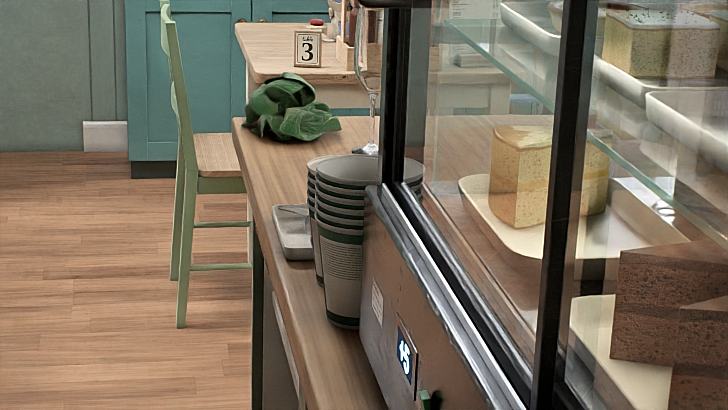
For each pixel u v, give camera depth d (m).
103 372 3.262
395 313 1.045
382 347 1.104
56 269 3.924
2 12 4.940
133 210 4.479
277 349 2.153
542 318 0.728
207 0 4.619
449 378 0.866
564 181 0.702
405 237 1.043
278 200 1.672
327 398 1.141
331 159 1.295
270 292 2.119
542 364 0.735
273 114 1.973
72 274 3.890
